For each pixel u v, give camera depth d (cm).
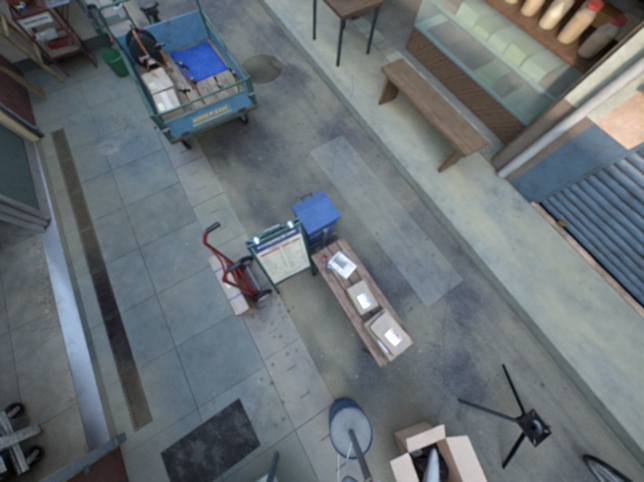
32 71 343.8
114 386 213.7
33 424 203.9
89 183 282.9
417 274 249.4
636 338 217.3
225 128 311.8
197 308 236.5
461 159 281.4
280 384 215.2
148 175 287.2
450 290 244.2
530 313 223.9
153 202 275.2
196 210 272.2
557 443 202.2
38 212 254.2
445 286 245.5
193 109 236.9
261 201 276.6
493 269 237.6
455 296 242.3
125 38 238.6
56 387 213.2
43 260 251.5
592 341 216.1
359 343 227.0
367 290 189.0
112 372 217.4
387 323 173.4
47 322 231.2
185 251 256.0
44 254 253.7
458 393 213.9
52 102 324.5
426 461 185.4
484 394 213.8
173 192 279.7
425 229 266.5
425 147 286.8
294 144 304.1
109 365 219.3
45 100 325.6
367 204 276.2
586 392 209.3
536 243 247.1
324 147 302.7
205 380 215.8
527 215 257.7
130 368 218.6
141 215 269.6
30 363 219.3
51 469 194.0
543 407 210.8
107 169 289.6
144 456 197.2
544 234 250.5
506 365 221.7
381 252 257.2
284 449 199.5
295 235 181.0
